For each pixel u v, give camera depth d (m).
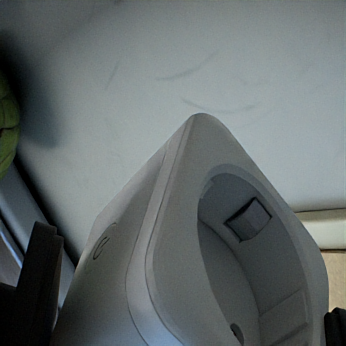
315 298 0.129
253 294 0.140
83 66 0.275
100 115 0.293
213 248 0.134
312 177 0.234
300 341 0.126
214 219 0.134
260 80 0.217
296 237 0.133
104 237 0.119
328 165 0.225
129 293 0.091
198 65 0.231
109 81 0.271
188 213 0.100
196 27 0.218
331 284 0.251
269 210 0.131
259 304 0.139
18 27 0.286
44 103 0.320
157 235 0.093
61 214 0.400
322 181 0.232
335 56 0.191
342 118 0.206
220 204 0.130
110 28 0.246
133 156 0.299
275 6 0.191
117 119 0.287
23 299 0.092
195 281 0.094
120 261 0.100
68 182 0.362
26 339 0.088
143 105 0.268
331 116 0.209
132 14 0.232
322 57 0.194
